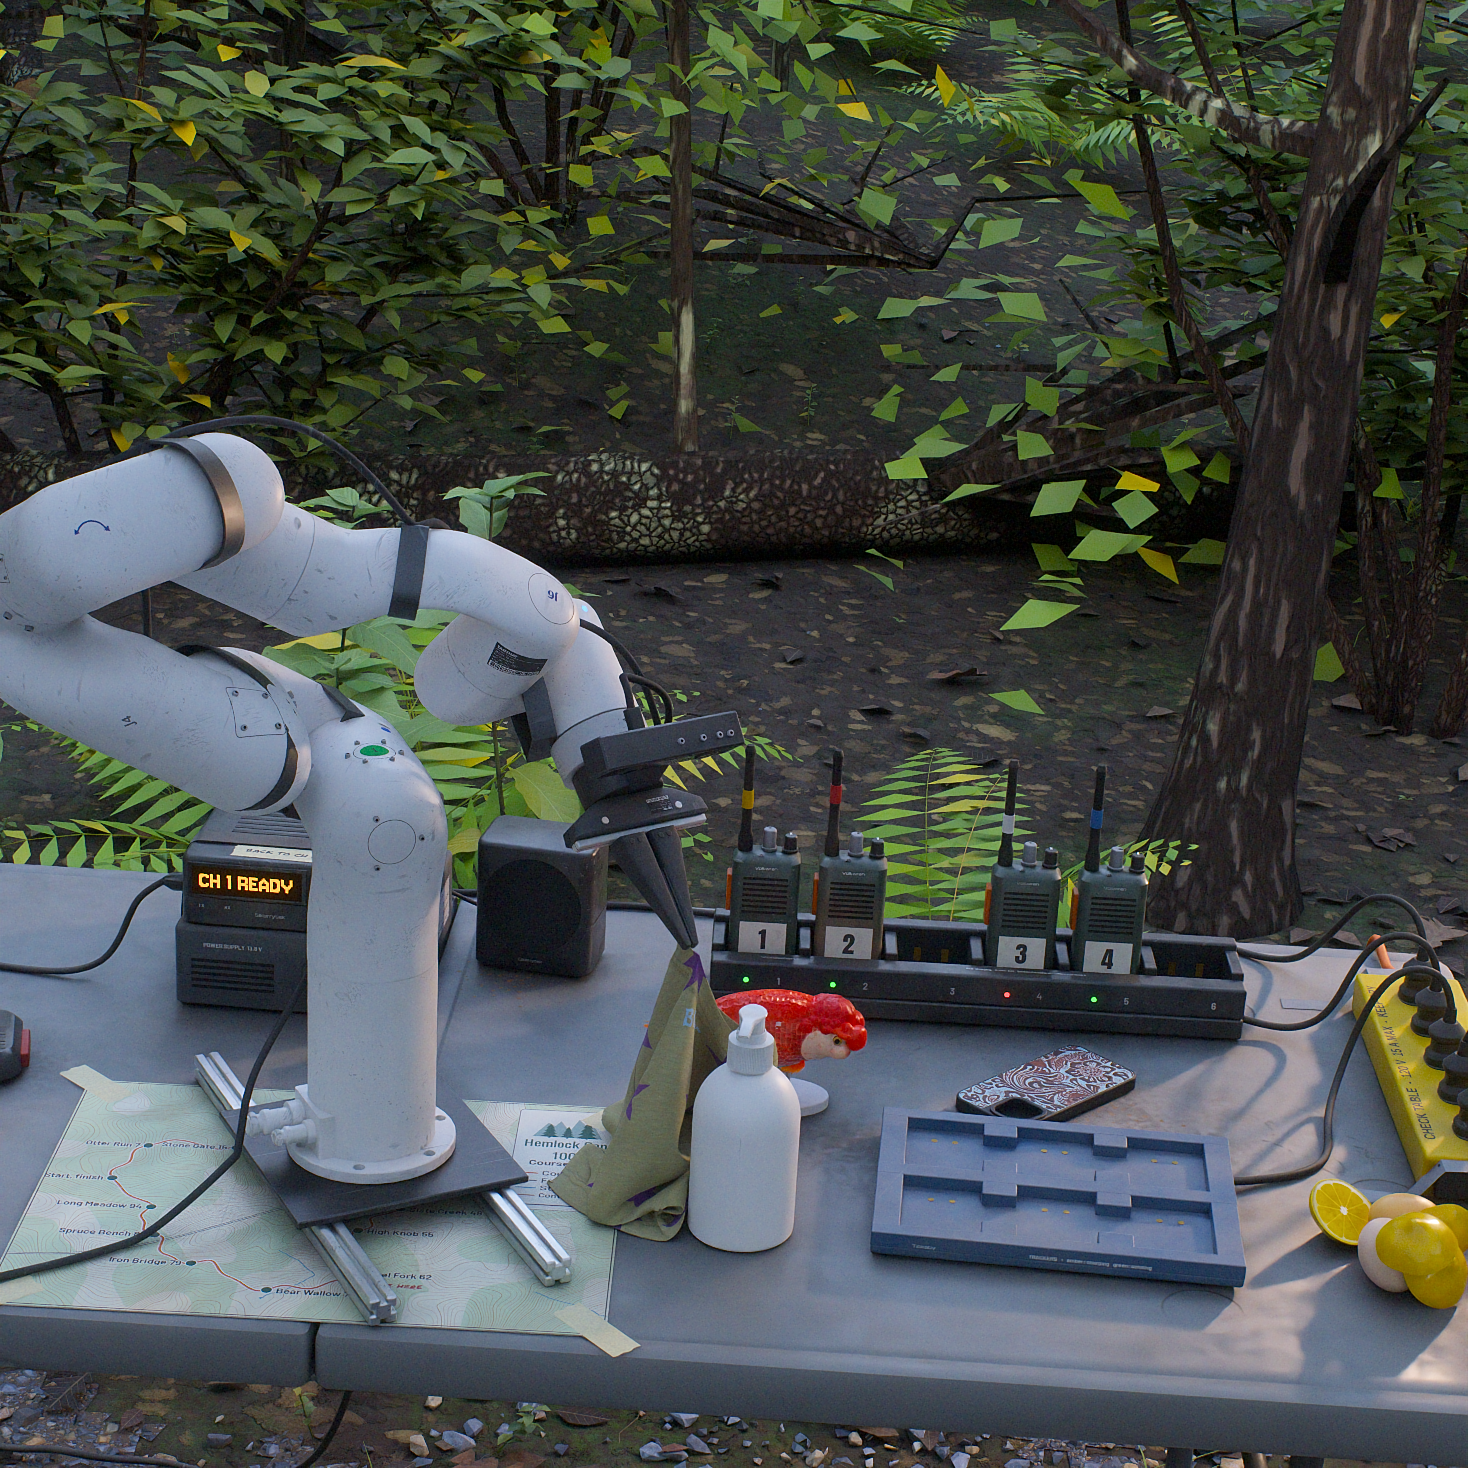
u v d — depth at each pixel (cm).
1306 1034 244.5
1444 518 569.0
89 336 524.9
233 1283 198.3
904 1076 233.3
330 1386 194.6
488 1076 229.6
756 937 243.0
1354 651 538.8
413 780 199.7
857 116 552.2
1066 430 586.6
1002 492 583.2
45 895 258.4
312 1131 207.6
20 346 545.8
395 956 202.7
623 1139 207.4
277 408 572.8
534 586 204.8
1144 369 562.9
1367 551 544.5
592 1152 213.0
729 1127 202.3
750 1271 203.5
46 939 249.7
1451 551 584.6
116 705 189.9
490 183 626.0
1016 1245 204.6
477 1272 201.3
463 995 243.4
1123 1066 234.4
